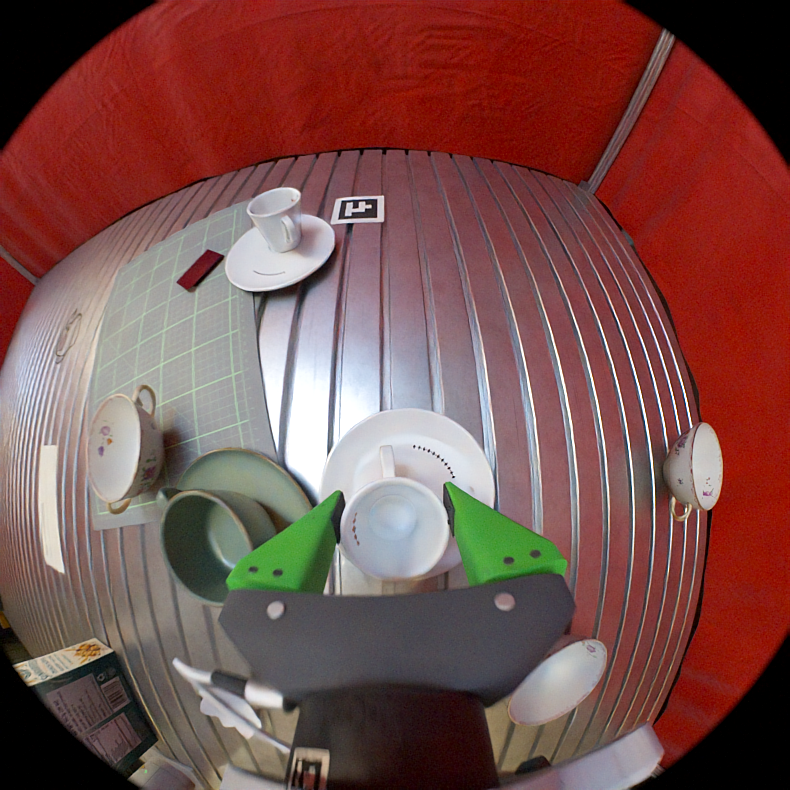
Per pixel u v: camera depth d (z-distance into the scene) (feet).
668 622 0.471
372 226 0.970
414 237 0.952
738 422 0.522
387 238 0.999
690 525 0.607
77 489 0.607
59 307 0.932
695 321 0.751
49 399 0.719
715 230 0.466
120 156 0.708
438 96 0.863
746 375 0.474
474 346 0.854
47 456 0.621
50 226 0.764
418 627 0.182
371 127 1.107
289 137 1.103
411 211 1.009
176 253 0.948
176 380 0.751
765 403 0.361
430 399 0.757
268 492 0.645
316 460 0.701
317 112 0.953
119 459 0.586
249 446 0.696
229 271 0.819
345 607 0.210
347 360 0.787
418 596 0.220
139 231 1.095
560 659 0.464
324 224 0.906
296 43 0.473
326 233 0.898
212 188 1.184
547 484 0.687
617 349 0.833
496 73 0.649
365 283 0.874
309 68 0.652
